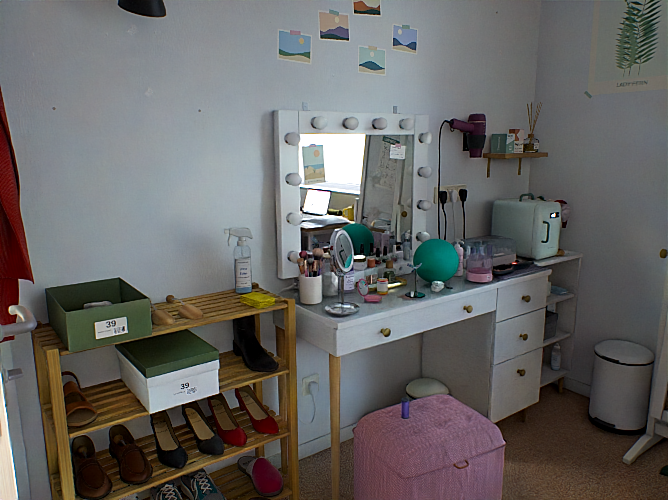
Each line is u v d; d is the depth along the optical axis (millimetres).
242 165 1940
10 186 1245
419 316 1974
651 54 2406
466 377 2428
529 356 2455
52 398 1395
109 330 1435
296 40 1988
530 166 2961
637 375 2420
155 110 1729
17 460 1626
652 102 2429
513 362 2386
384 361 2530
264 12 1897
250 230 2001
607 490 2094
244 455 2144
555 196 2864
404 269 2322
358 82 2186
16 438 1615
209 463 1706
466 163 2651
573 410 2710
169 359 1568
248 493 2087
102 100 1631
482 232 2810
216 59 1821
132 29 1649
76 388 1557
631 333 2633
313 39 2031
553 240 2579
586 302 2799
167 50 1721
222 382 1744
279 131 1944
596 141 2653
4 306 1309
